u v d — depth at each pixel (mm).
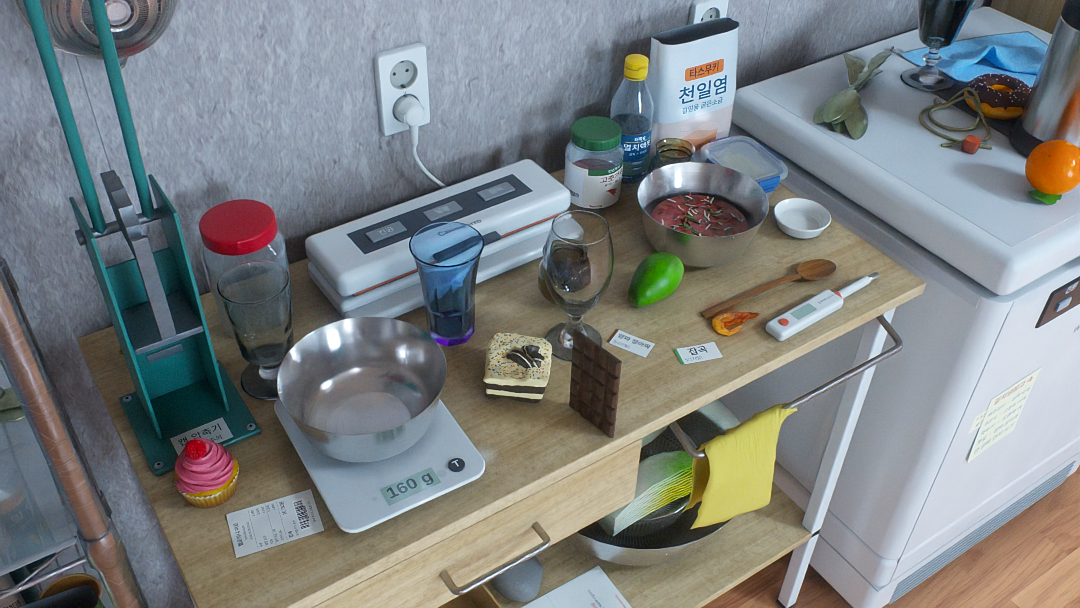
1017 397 1570
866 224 1463
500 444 1113
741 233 1294
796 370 1722
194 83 1154
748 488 1245
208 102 1177
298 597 958
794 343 1252
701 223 1377
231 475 1032
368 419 1110
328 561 990
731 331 1260
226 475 1025
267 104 1223
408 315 1275
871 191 1433
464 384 1183
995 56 1665
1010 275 1288
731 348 1242
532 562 1606
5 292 667
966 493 1715
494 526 1081
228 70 1169
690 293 1322
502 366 1150
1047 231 1330
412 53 1287
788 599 1843
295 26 1185
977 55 1663
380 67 1271
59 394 1244
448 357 1217
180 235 967
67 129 879
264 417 1135
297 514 1032
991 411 1535
